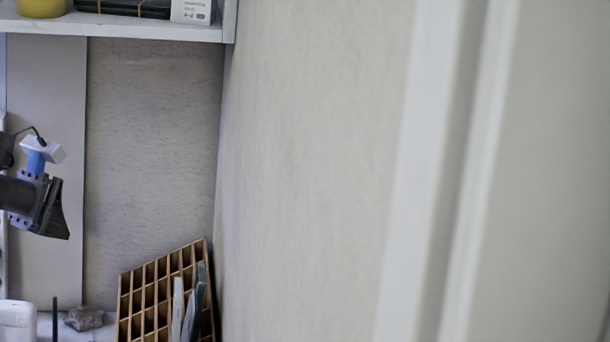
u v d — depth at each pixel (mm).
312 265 840
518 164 402
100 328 2070
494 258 415
